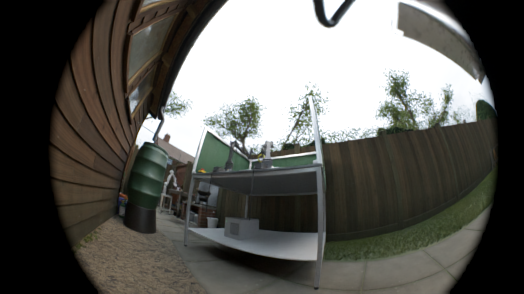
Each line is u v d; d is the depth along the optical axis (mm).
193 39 787
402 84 3608
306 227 1926
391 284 251
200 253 938
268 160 1257
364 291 318
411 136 1666
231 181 1461
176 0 281
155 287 202
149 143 1171
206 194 2684
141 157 1037
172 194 3909
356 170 1991
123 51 230
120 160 834
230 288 480
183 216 2528
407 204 1309
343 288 427
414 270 224
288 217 2123
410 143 1641
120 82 375
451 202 659
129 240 462
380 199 1602
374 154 1940
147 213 931
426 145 1421
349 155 2150
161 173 1258
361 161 2007
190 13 534
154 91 1212
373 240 1214
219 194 2902
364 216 1618
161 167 1262
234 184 1620
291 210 2166
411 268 266
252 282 602
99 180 359
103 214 364
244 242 1045
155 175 1144
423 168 1343
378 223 1447
